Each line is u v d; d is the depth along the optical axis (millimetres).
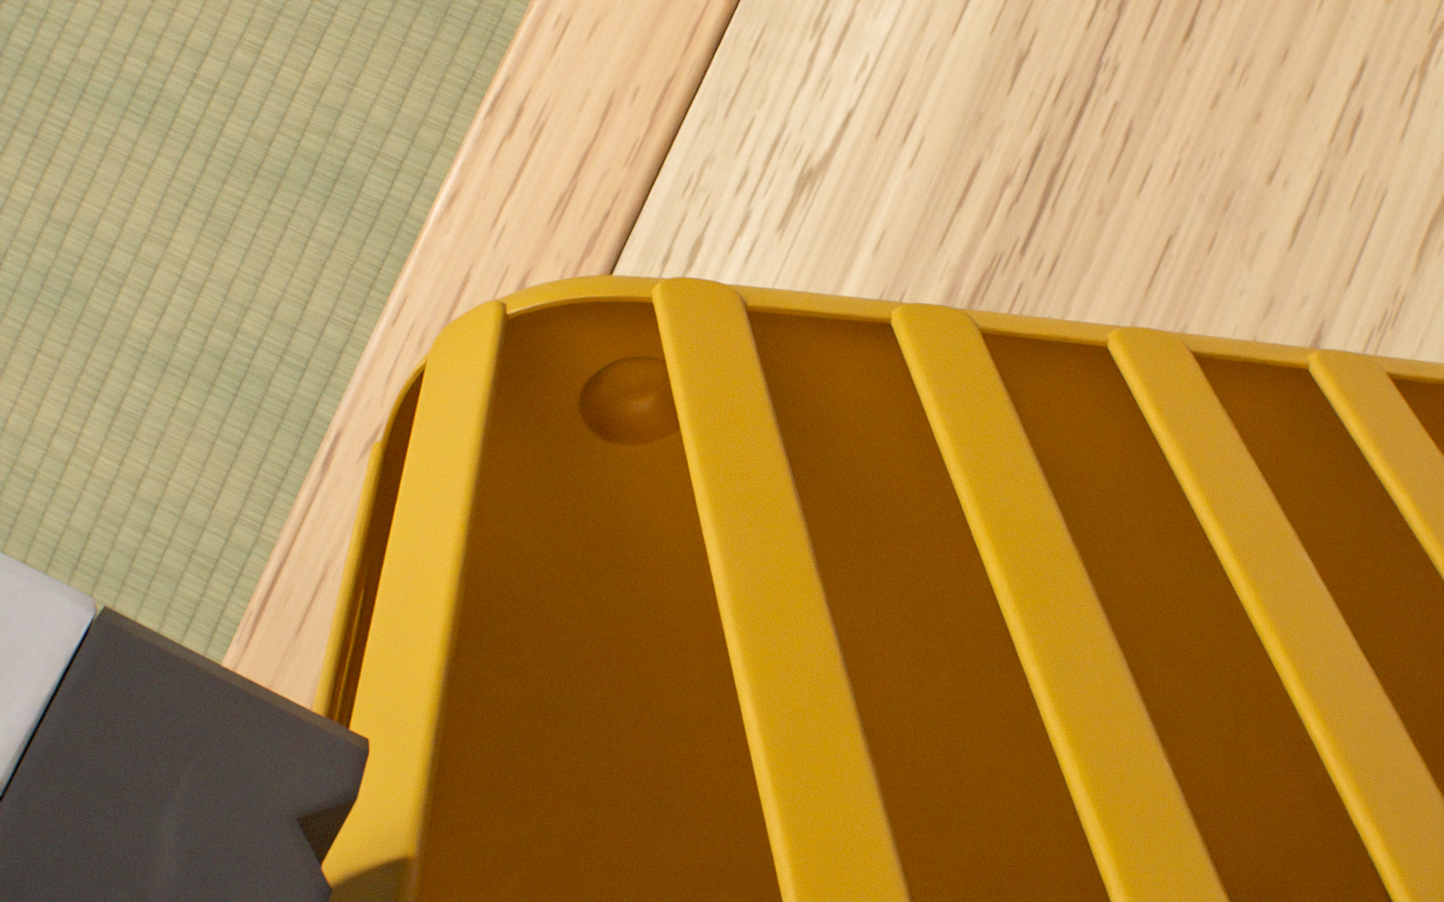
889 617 138
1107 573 137
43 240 1155
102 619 64
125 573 1130
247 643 322
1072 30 322
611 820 148
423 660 83
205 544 1128
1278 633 92
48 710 59
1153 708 147
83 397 1143
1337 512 136
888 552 134
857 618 137
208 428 1135
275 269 1141
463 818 146
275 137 1149
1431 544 101
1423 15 317
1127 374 109
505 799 145
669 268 323
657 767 145
